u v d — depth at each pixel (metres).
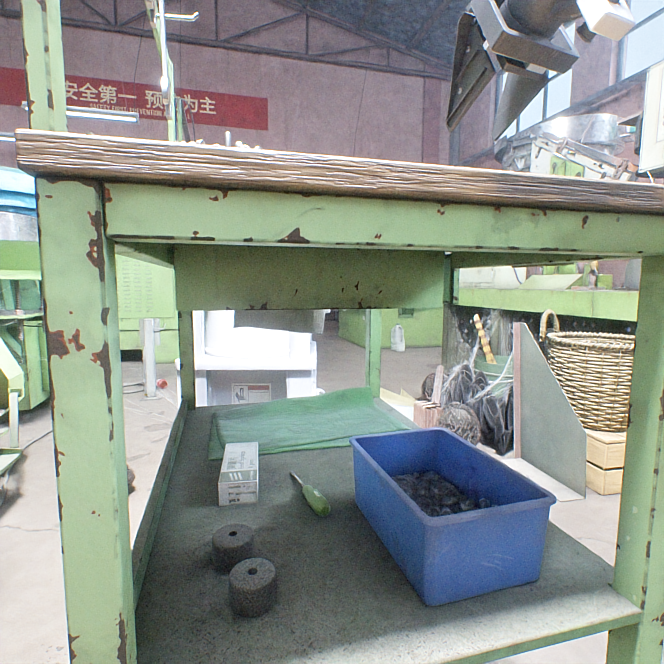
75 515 0.228
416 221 0.264
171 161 0.216
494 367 2.098
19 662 0.795
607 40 5.119
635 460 0.356
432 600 0.353
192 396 0.898
